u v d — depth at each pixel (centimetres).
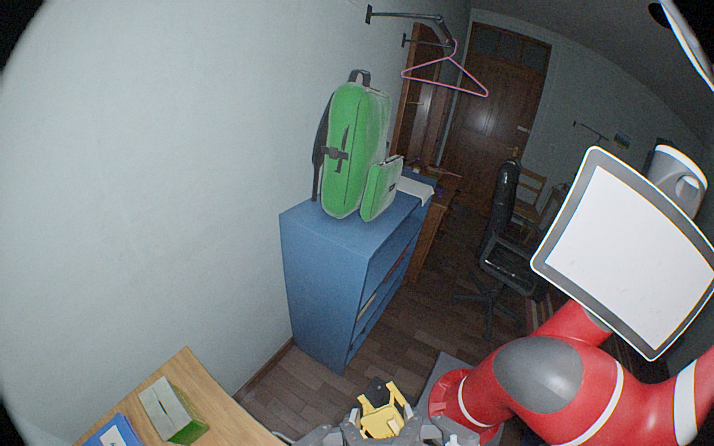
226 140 42.8
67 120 11.8
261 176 56.8
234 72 35.8
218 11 24.3
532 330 139.0
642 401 6.8
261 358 92.4
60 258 16.4
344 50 59.4
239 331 71.9
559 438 11.8
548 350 18.4
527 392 17.2
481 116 239.4
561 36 129.1
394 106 109.6
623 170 11.7
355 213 73.9
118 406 21.4
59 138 11.6
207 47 27.7
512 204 132.9
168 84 25.6
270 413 83.7
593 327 16.4
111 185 23.8
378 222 71.3
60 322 15.9
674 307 7.4
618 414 8.0
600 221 15.1
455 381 44.9
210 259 51.5
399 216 76.4
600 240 15.5
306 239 65.8
